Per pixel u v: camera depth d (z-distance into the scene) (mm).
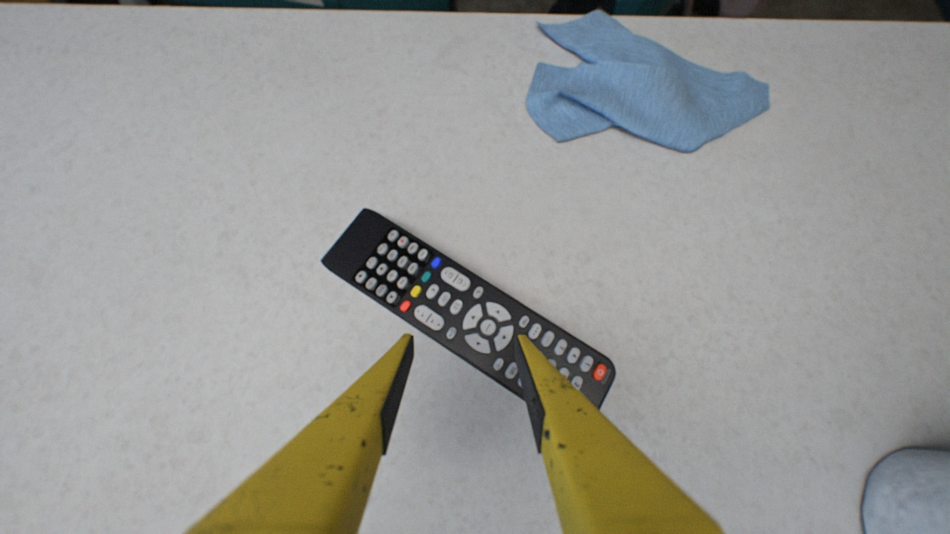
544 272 224
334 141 246
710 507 190
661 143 249
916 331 223
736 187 248
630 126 245
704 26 291
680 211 241
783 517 190
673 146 248
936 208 249
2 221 220
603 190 243
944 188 254
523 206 237
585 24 282
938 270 235
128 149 238
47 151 235
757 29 292
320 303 213
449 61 270
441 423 197
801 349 217
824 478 196
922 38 296
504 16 285
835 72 282
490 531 183
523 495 188
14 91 248
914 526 168
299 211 230
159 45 264
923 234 243
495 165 245
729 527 188
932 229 244
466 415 199
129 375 198
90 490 181
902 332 222
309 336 208
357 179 238
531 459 193
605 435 91
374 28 277
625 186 245
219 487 184
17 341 201
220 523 64
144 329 205
